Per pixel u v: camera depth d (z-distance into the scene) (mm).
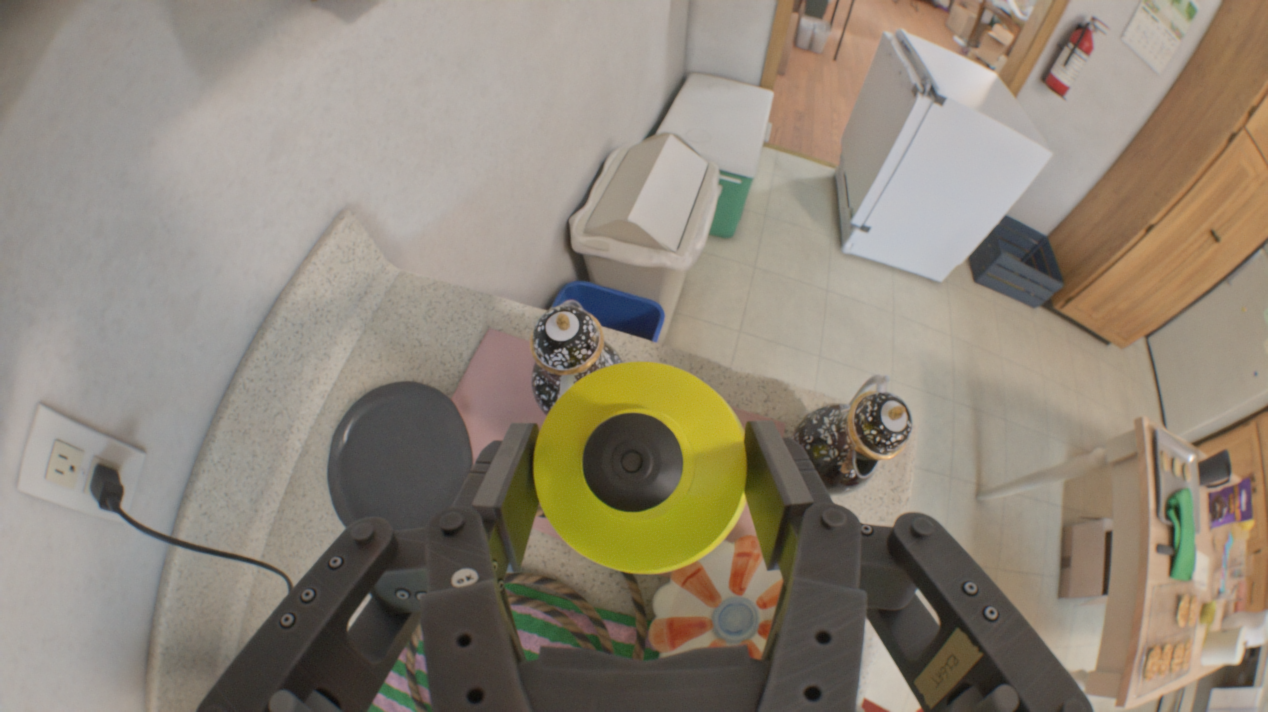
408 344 405
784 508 80
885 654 969
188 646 191
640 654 276
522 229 793
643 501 79
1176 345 1177
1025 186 982
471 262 656
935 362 1409
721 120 1393
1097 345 1460
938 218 1270
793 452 103
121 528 153
